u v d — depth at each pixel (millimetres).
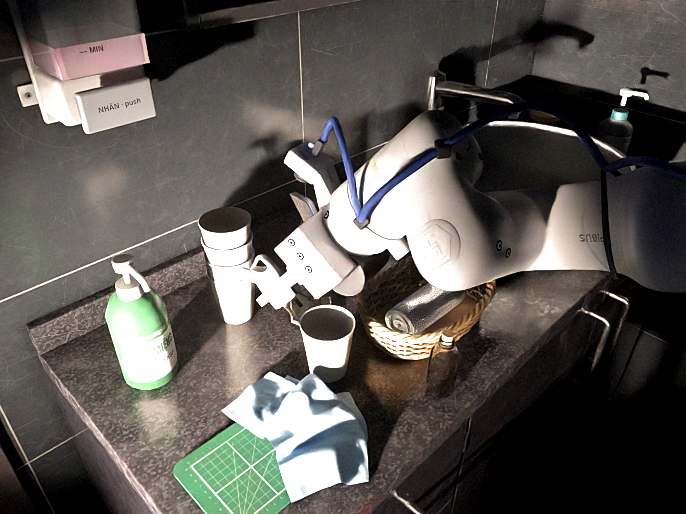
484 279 435
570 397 1259
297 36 931
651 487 1544
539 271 1002
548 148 1238
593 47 1407
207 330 865
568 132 1202
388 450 690
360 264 536
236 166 952
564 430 1372
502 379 809
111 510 958
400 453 686
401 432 712
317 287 534
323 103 1036
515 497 1282
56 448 927
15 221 731
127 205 837
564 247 479
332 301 926
